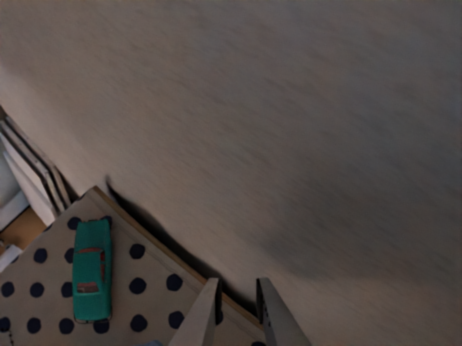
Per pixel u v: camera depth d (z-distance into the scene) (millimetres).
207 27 90
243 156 129
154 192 263
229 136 125
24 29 206
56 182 834
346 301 162
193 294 313
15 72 343
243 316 302
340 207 108
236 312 304
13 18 207
